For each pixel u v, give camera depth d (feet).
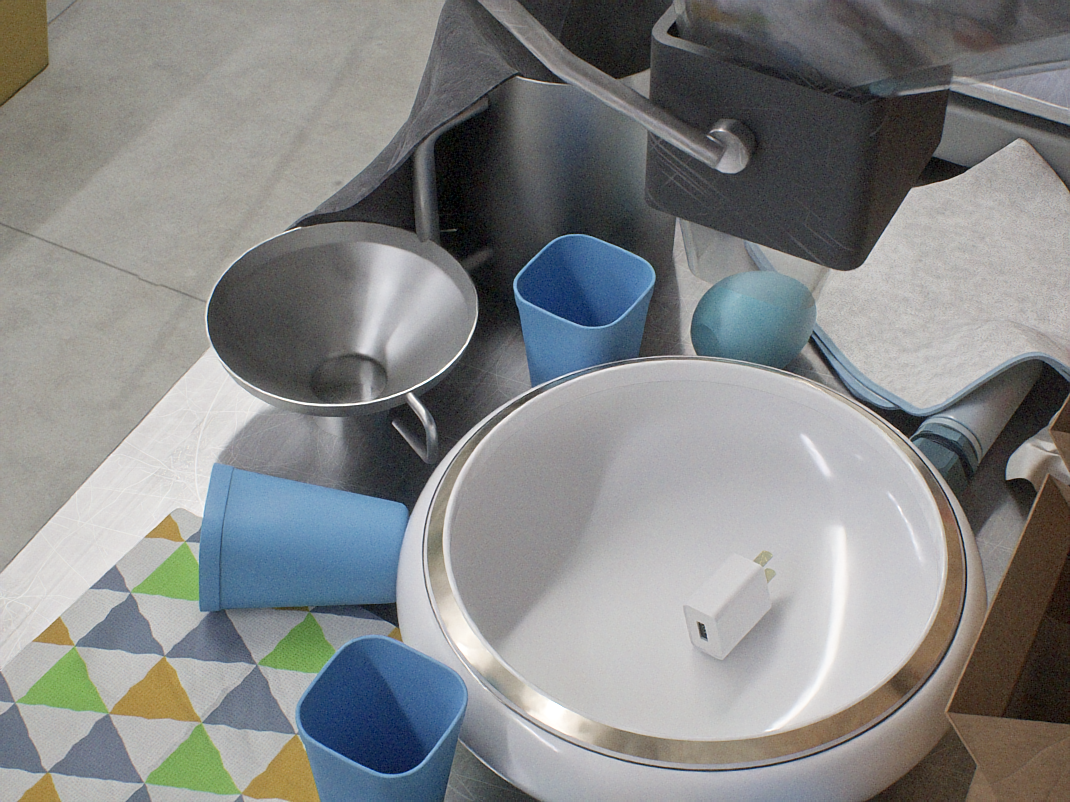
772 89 2.257
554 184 3.714
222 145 8.962
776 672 3.340
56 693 3.339
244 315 3.702
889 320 3.912
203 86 9.257
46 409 7.845
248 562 3.327
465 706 2.925
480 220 3.887
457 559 3.412
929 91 2.394
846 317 3.918
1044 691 2.920
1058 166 4.104
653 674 3.337
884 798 3.200
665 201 2.440
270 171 8.837
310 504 3.376
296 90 9.235
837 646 3.363
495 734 3.001
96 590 3.489
